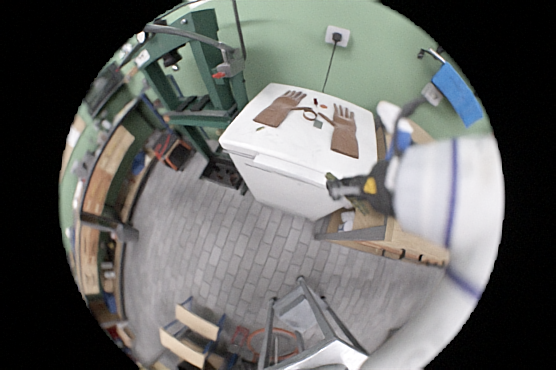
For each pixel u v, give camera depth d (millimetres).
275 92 488
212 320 840
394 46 141
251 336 790
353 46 245
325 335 268
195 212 1170
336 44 251
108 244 768
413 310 764
